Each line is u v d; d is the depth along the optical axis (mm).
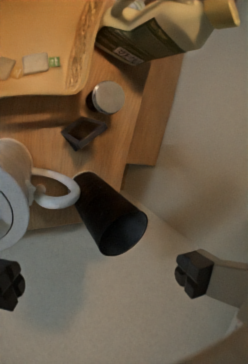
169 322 325
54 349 166
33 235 514
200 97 666
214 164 666
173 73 649
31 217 284
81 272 441
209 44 506
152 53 188
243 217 557
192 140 753
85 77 154
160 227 878
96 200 227
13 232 116
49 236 548
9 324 163
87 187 264
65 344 193
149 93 633
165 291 445
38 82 170
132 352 218
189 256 56
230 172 601
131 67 265
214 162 664
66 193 324
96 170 352
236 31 329
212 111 628
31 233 519
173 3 69
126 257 575
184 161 811
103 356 192
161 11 84
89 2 95
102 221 194
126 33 144
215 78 564
